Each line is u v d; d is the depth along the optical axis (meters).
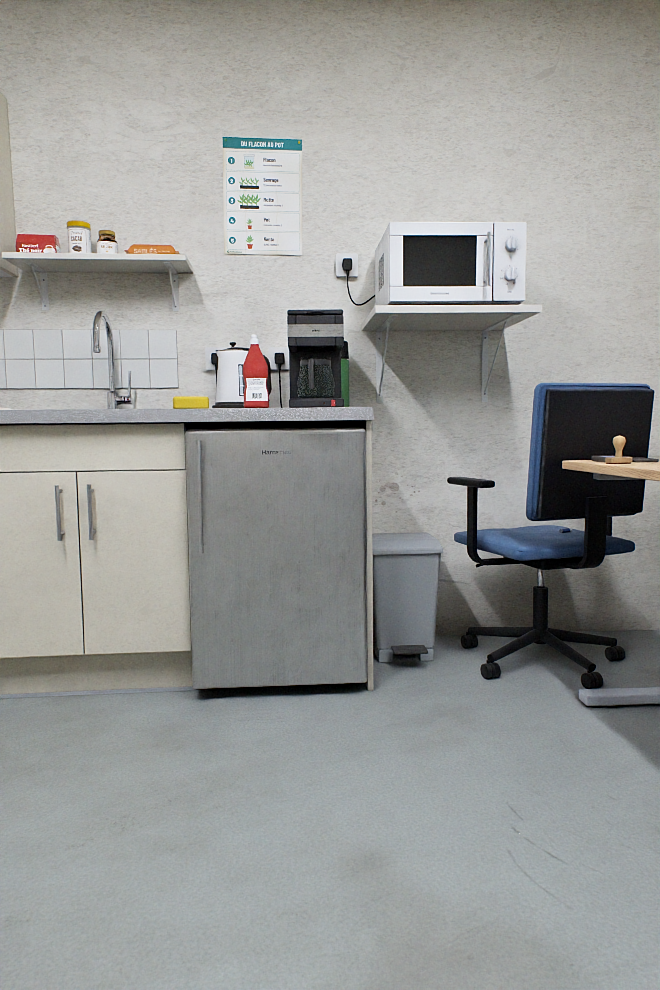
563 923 1.165
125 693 2.198
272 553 2.088
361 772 1.671
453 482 2.371
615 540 2.288
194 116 2.530
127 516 2.089
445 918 1.177
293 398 2.394
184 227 2.562
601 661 2.447
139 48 2.497
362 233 2.607
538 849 1.365
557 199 2.643
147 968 1.080
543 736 1.858
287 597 2.104
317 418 2.060
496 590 2.769
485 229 2.250
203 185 2.554
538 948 1.111
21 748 1.830
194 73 2.517
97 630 2.115
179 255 2.378
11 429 2.043
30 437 2.049
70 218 2.534
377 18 2.541
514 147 2.615
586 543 2.142
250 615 2.101
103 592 2.105
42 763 1.745
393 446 2.689
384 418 2.676
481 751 1.774
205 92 2.525
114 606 2.111
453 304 2.315
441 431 2.696
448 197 2.616
